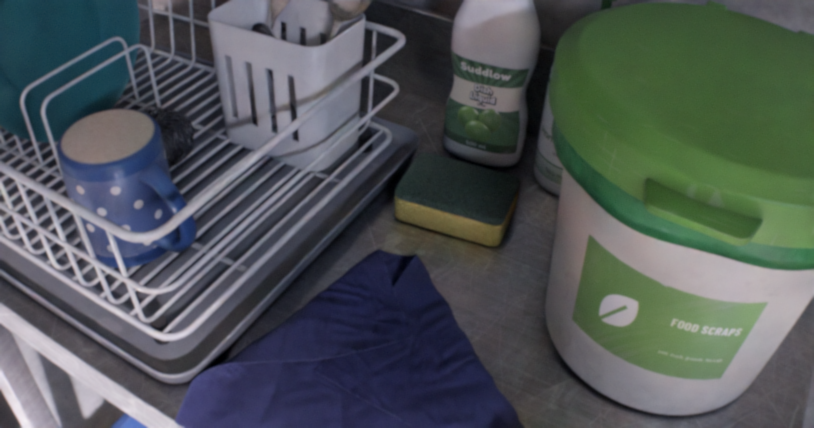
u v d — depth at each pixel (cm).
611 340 46.5
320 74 57.4
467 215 60.6
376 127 70.1
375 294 56.3
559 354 53.3
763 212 33.7
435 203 61.1
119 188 49.5
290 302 56.0
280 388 49.6
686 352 43.8
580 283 46.8
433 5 73.8
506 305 56.9
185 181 66.0
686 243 37.2
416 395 49.6
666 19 46.4
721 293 39.7
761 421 48.9
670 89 39.0
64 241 48.2
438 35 74.2
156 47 83.0
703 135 35.8
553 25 68.5
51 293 54.4
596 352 48.3
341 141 59.1
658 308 42.3
